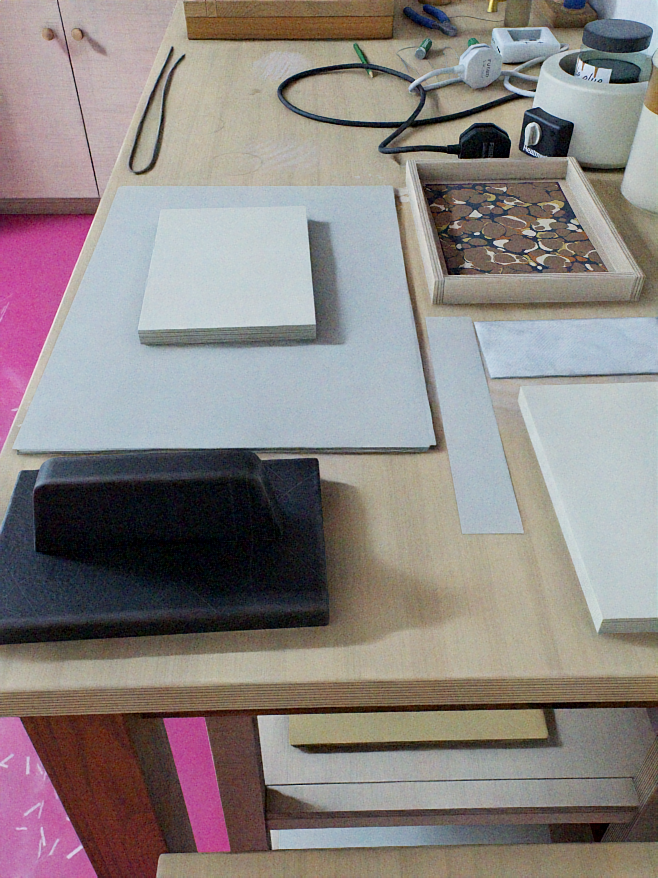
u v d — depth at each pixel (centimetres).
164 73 116.0
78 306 70.9
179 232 77.7
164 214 80.4
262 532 48.7
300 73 114.4
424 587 49.1
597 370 64.7
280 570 47.6
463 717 95.4
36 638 45.8
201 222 79.2
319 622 46.5
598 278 70.9
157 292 69.8
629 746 94.3
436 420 60.6
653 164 81.8
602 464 55.0
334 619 47.4
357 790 90.4
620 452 55.8
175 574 47.4
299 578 47.1
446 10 138.7
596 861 47.2
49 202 273.5
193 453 46.6
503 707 58.1
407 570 50.1
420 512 53.7
